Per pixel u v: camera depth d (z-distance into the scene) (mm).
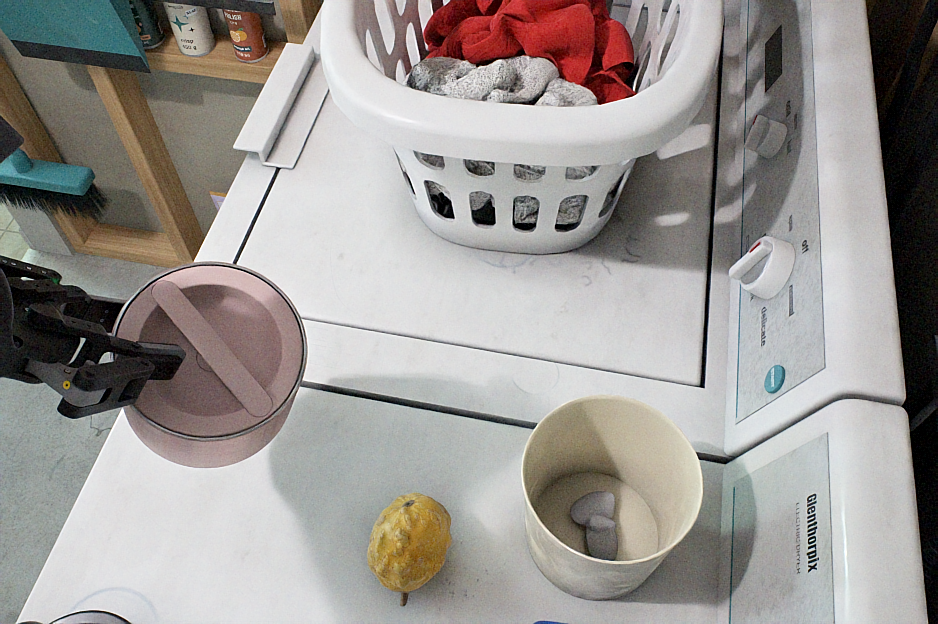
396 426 736
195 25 1384
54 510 1658
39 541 1623
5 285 407
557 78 826
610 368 768
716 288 817
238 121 1642
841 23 828
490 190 738
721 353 775
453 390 756
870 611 506
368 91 629
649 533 675
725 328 790
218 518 690
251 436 527
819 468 584
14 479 1697
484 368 769
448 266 835
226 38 1459
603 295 813
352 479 708
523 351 778
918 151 829
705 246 846
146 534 683
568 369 767
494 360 773
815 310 659
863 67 790
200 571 665
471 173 723
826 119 757
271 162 914
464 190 745
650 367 766
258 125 920
